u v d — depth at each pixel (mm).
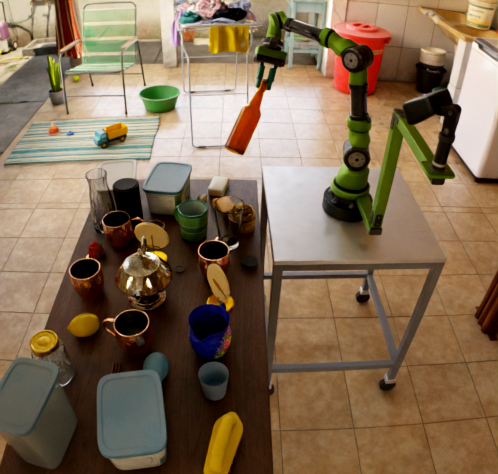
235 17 2992
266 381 1047
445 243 2658
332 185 1516
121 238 1356
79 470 861
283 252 1401
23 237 2643
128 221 1351
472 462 1611
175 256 1375
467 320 2191
